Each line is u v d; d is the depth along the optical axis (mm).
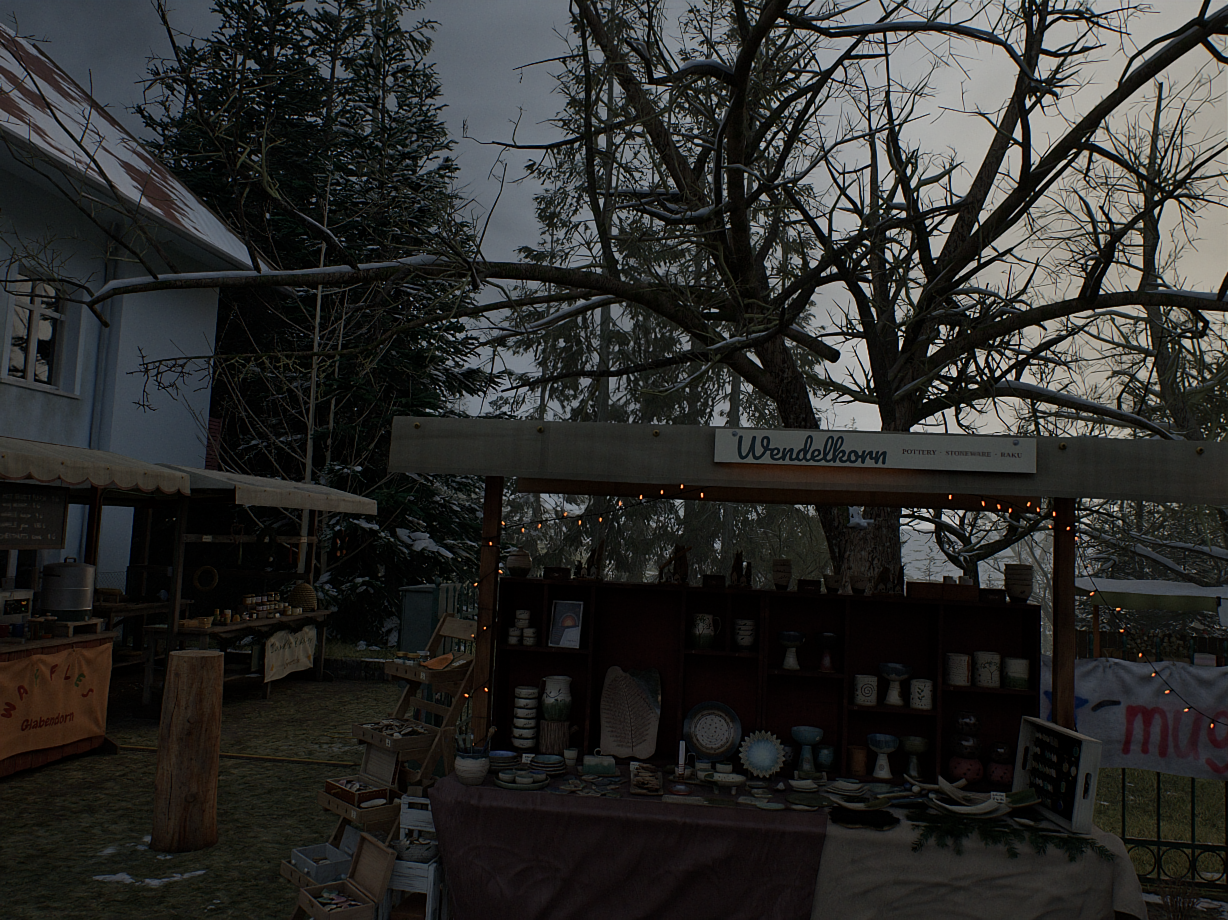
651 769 3782
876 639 4189
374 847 3608
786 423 7874
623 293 6793
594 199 7033
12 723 6219
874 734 4065
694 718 4197
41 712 6439
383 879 3449
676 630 4281
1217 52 6034
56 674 6596
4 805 5818
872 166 10852
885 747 3945
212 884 4708
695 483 3021
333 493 10900
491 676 4061
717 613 4274
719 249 7151
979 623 4151
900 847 3326
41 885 4595
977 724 3923
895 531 7786
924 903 3298
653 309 7022
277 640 9741
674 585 4137
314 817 5845
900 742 3998
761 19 5661
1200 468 2860
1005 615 4141
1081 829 3341
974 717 3931
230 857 5097
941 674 3938
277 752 7463
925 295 7407
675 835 3420
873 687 3981
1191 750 5225
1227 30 6041
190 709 5194
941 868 3296
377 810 3858
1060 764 3587
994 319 8108
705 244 7202
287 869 3908
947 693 4141
